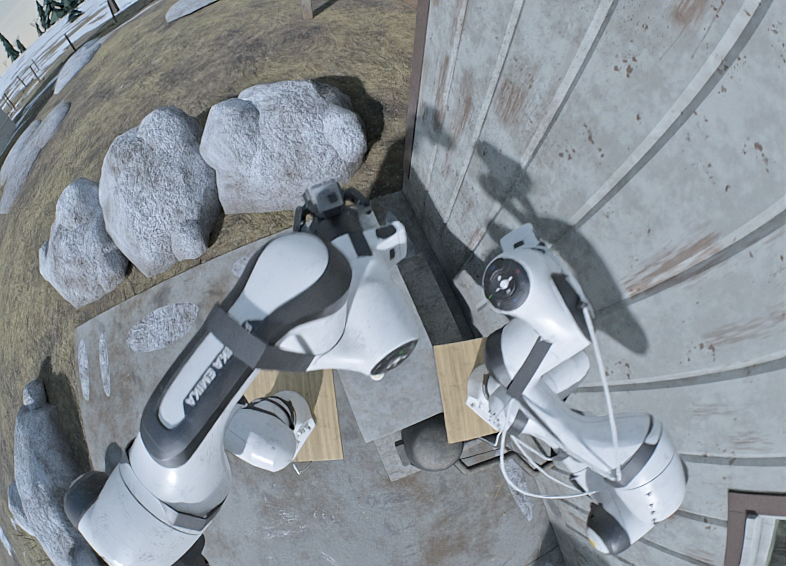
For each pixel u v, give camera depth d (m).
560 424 0.342
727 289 0.287
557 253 0.755
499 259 0.360
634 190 0.442
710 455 0.318
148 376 1.475
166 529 0.140
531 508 1.290
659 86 0.288
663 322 0.454
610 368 0.653
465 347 0.896
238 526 1.196
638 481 0.231
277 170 1.684
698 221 0.321
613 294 0.589
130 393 1.418
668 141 0.324
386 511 1.298
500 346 0.394
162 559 0.127
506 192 0.896
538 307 0.329
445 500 1.326
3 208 2.000
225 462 0.204
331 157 1.788
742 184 0.213
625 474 0.245
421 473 1.383
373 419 0.823
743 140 0.183
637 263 0.493
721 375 0.312
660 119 0.320
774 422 0.163
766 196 0.174
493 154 0.868
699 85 0.218
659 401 0.485
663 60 0.252
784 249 0.159
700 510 0.301
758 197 0.189
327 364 0.316
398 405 0.840
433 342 1.504
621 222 0.504
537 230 0.809
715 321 0.321
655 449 0.232
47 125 2.517
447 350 0.892
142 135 1.351
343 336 0.323
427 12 0.784
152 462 0.155
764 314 0.210
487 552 1.192
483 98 0.782
